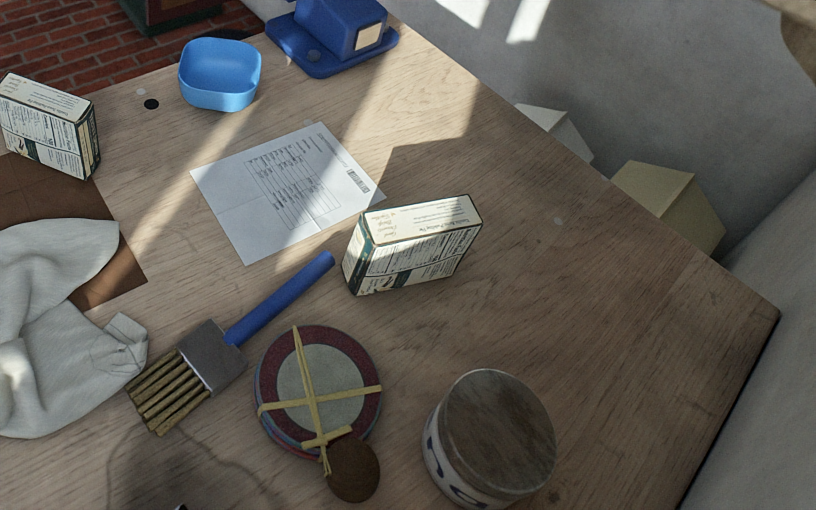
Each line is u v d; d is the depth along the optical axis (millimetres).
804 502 242
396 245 450
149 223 553
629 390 416
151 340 454
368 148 648
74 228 524
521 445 336
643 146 1099
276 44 796
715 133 965
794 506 247
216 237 543
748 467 318
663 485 360
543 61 1283
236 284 502
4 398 378
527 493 314
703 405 405
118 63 2098
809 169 842
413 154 642
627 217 565
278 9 2242
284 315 478
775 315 468
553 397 414
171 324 467
